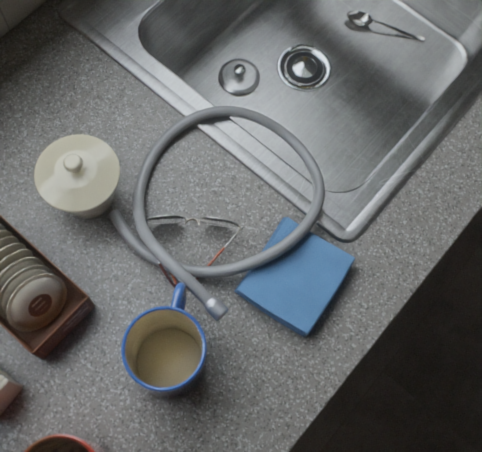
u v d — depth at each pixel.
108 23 0.838
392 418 1.568
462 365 1.622
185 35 0.959
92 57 0.822
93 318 0.706
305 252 0.724
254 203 0.763
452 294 1.686
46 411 0.669
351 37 1.058
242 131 0.793
